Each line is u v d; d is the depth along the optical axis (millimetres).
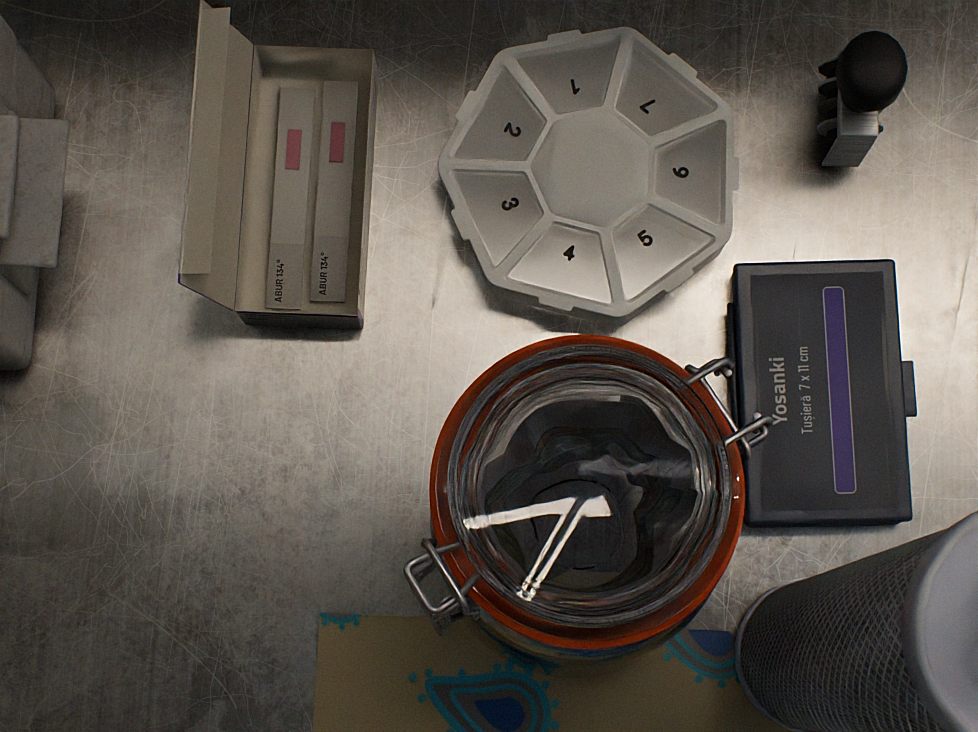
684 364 764
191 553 753
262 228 778
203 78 709
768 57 788
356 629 743
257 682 743
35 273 762
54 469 761
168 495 758
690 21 792
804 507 733
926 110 782
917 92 784
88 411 766
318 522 754
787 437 739
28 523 757
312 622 747
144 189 783
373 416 762
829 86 751
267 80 791
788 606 629
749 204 776
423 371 765
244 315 751
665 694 736
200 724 740
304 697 741
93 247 779
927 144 779
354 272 774
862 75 697
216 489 758
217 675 744
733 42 790
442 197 780
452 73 790
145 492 759
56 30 798
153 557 753
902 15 790
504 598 566
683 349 765
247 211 763
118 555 754
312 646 745
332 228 773
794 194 776
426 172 782
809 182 777
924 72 785
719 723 733
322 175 778
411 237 777
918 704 433
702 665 737
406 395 764
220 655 745
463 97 788
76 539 755
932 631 409
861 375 743
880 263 752
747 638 713
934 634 409
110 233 780
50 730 741
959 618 409
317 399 764
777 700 664
